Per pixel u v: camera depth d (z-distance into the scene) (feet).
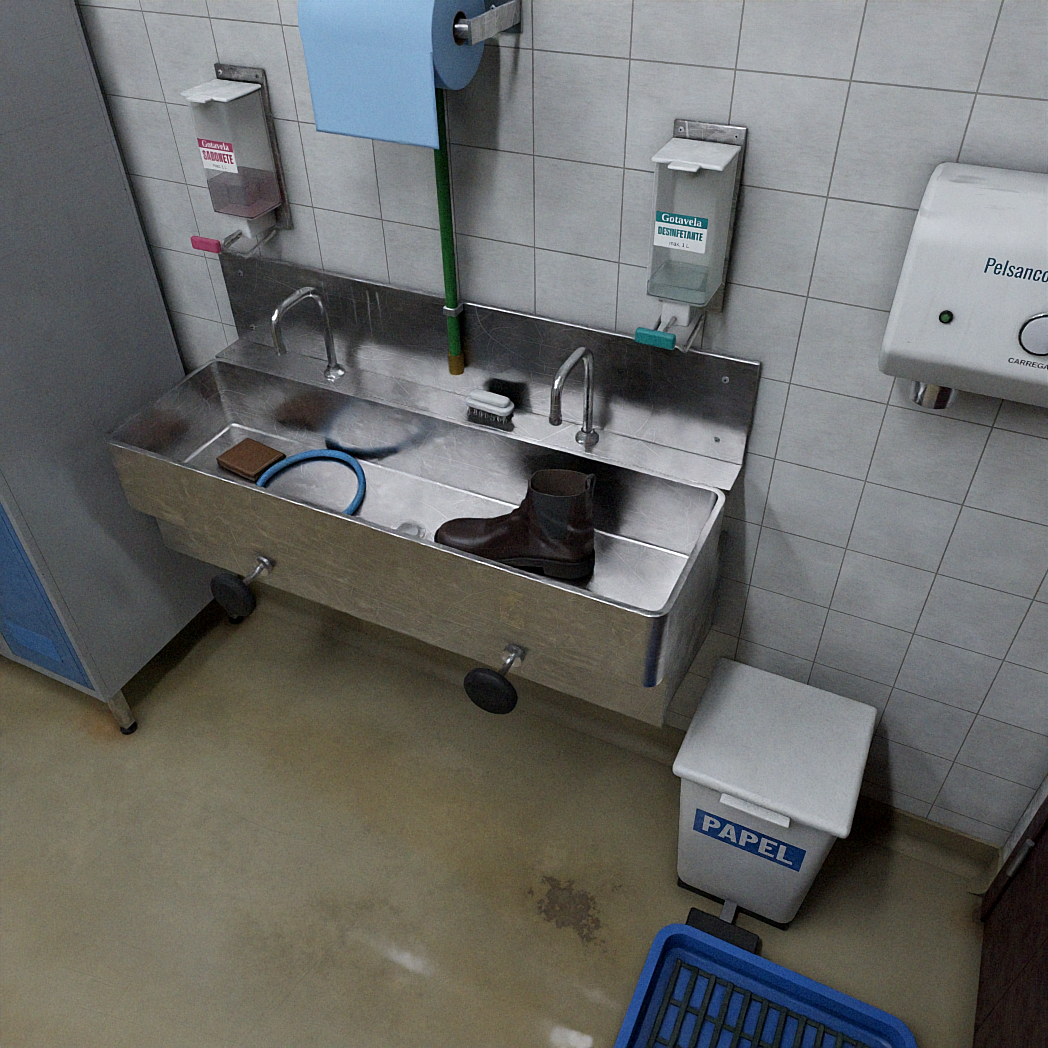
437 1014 5.676
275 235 5.739
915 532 4.969
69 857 6.543
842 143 3.971
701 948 5.819
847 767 5.230
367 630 7.969
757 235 4.379
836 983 5.767
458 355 5.504
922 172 3.900
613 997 5.731
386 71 3.993
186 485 5.367
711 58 4.001
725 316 4.705
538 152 4.623
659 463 5.188
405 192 5.119
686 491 5.074
